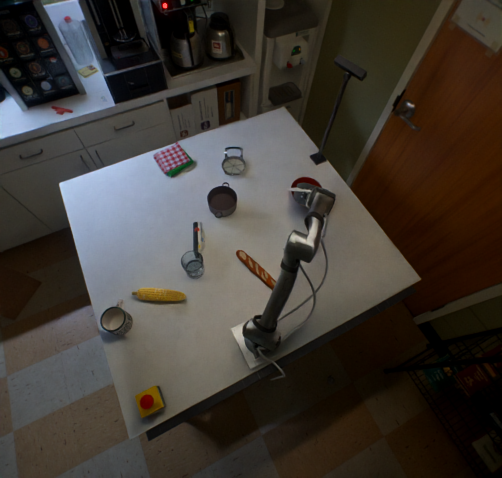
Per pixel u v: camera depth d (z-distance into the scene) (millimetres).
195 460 1567
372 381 1761
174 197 1318
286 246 741
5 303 1801
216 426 1639
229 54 1594
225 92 1767
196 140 1473
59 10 1546
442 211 1428
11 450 1566
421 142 1388
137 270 1161
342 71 1672
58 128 1427
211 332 1063
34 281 1913
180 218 1270
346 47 1578
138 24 1331
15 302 1824
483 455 1388
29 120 1403
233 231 1248
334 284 1155
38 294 1945
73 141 1539
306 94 2029
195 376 997
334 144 2003
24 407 1656
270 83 1923
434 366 1334
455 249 1443
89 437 1600
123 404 954
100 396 1690
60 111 1408
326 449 1603
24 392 1689
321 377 1765
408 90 1345
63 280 1992
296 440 1619
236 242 1226
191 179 1364
